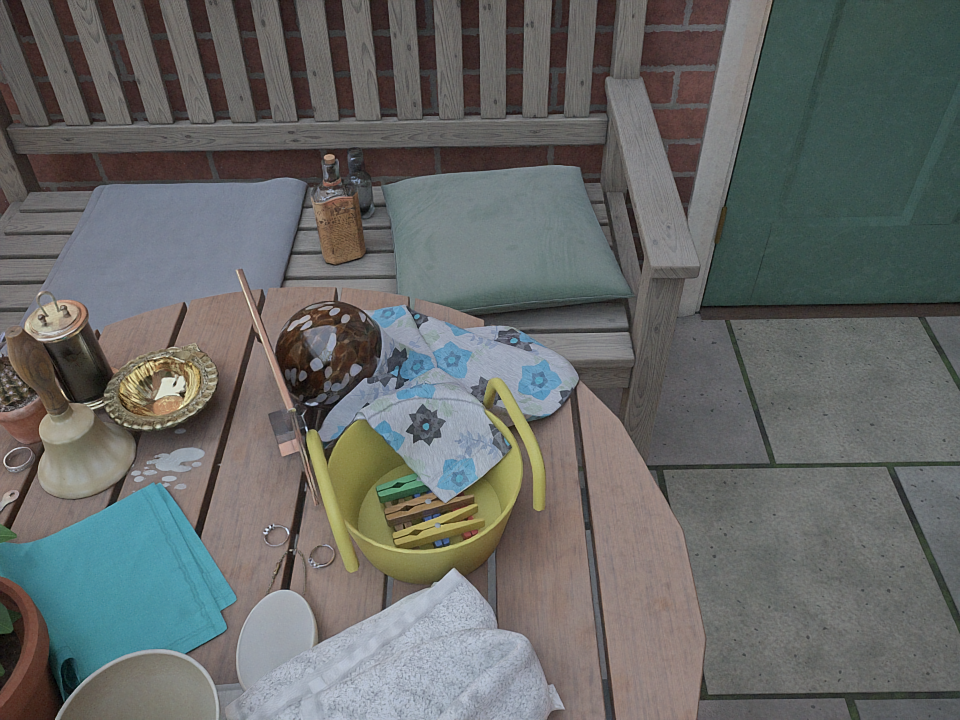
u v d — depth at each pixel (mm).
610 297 1234
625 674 578
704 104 1537
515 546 652
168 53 1459
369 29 1363
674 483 1568
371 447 676
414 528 636
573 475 701
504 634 530
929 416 1677
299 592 626
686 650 590
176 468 711
